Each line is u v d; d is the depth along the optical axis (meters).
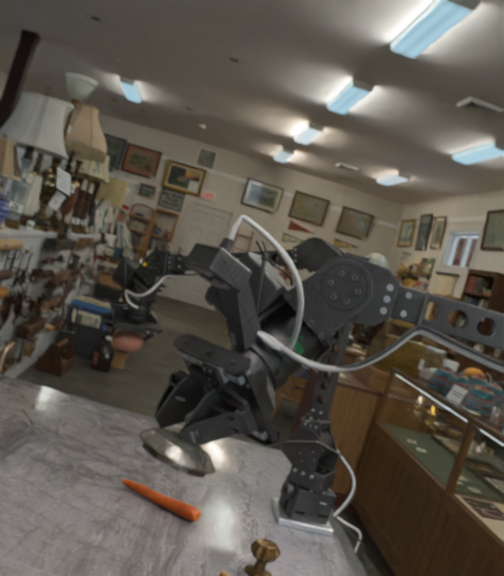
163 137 13.284
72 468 1.256
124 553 0.979
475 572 2.172
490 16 4.038
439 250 11.147
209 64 7.289
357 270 0.592
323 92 7.142
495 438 2.329
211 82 8.107
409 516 2.853
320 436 1.298
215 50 6.680
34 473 1.174
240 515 1.271
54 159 4.249
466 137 7.167
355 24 4.925
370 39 5.148
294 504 1.284
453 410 2.739
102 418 1.639
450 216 11.055
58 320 5.296
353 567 1.167
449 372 3.114
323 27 5.189
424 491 2.787
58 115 3.536
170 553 1.025
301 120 8.834
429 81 5.720
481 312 0.583
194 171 13.338
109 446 1.449
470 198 10.389
